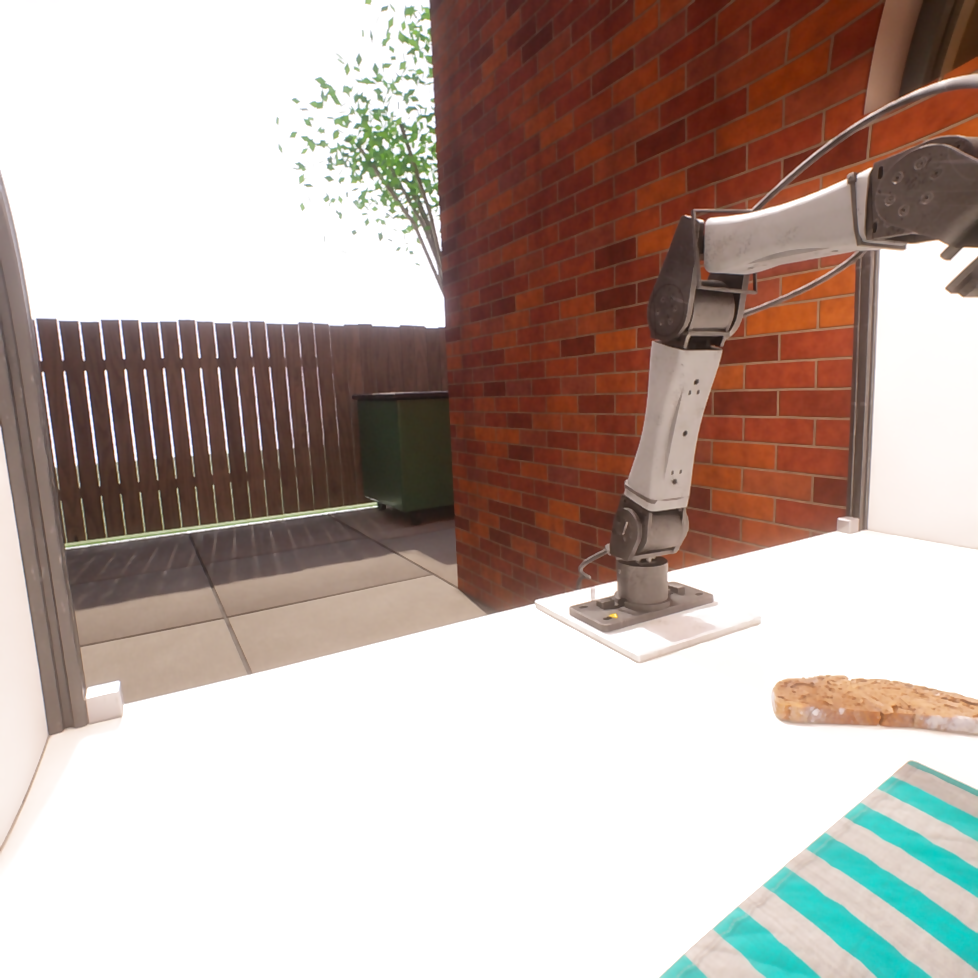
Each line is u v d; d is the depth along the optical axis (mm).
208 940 342
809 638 704
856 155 1402
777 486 1679
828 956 322
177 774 493
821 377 1537
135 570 4240
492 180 2749
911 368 1085
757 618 749
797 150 1519
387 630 2973
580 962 318
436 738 532
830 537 1142
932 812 419
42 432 531
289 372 5720
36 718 524
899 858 381
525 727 544
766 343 1660
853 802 428
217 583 3862
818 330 1529
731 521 1824
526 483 2774
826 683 568
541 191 2448
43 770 508
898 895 358
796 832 402
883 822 409
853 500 1183
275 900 365
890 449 1133
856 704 532
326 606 3351
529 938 333
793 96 1514
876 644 679
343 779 481
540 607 821
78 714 568
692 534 1959
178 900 369
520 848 400
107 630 3122
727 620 741
